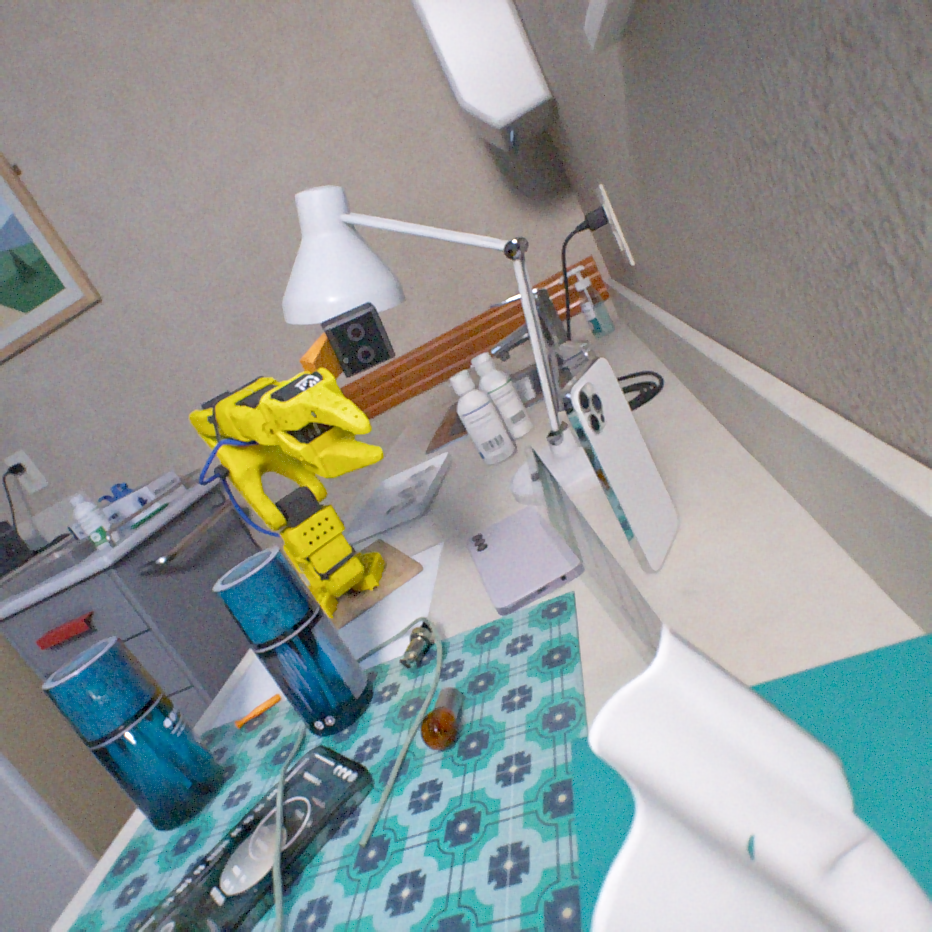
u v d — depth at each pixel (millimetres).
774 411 378
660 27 337
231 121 1373
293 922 321
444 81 1298
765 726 152
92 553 1369
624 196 700
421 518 813
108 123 1406
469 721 392
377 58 1298
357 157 1368
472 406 838
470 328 1434
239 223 1447
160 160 1420
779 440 400
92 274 1532
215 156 1402
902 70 167
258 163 1396
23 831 1380
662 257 634
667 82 366
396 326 1487
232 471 600
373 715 451
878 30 169
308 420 407
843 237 238
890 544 282
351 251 652
